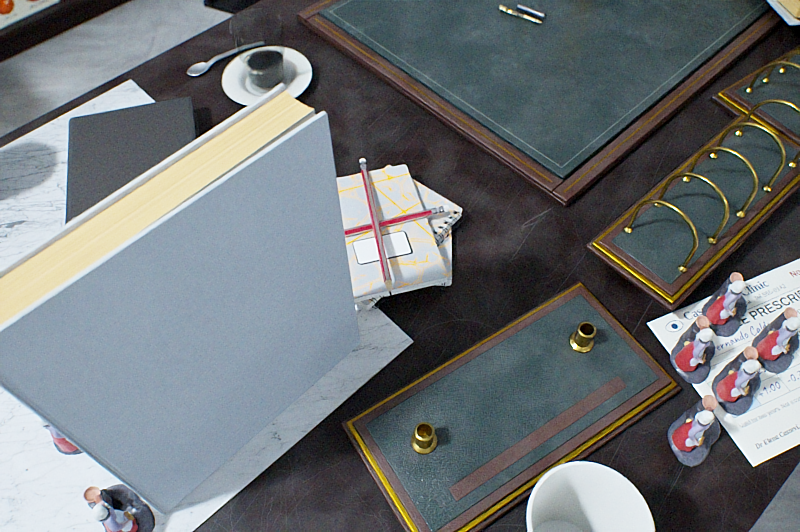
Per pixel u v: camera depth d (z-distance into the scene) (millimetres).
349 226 659
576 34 843
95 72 1997
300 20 888
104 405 387
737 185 666
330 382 591
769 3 851
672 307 596
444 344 613
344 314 550
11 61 2034
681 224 639
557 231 685
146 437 440
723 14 860
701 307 629
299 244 437
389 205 674
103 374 369
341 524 524
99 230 335
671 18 857
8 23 1986
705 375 585
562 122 753
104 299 335
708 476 539
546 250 671
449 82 796
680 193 661
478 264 663
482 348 590
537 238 680
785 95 768
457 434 545
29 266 323
